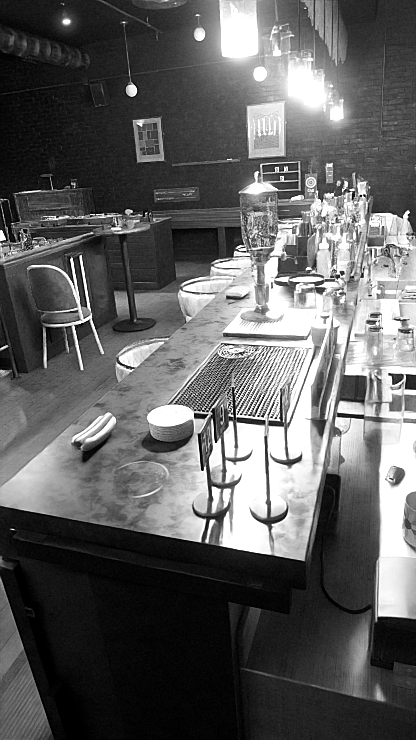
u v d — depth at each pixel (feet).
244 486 2.822
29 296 13.965
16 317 13.468
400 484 4.256
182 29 24.831
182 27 24.799
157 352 4.936
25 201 30.175
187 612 2.660
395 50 22.431
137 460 3.149
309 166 25.522
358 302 9.436
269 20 23.510
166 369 4.511
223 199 27.565
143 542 2.554
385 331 7.666
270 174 26.200
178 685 2.951
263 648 2.915
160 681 2.992
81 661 3.179
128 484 2.917
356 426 5.207
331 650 2.870
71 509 2.735
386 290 10.097
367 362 6.788
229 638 2.638
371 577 3.347
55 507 2.761
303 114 24.663
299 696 2.768
